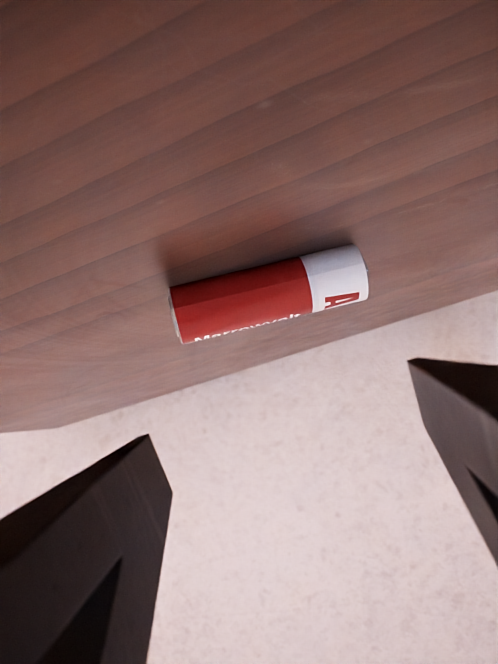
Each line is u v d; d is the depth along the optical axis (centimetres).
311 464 34.1
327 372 34.2
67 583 6.3
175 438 37.2
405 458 32.3
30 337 17.2
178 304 15.1
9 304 14.1
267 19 7.0
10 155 8.4
